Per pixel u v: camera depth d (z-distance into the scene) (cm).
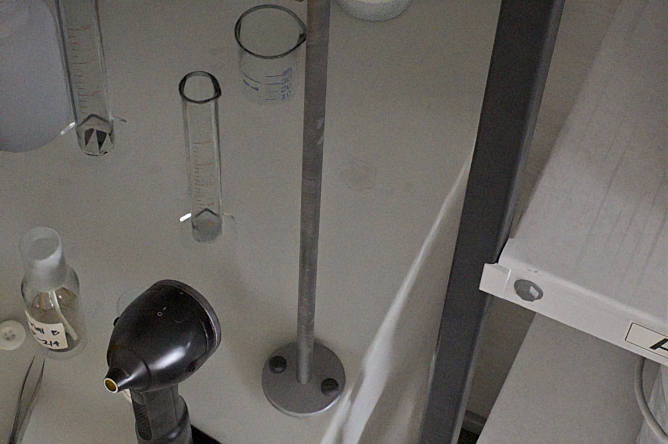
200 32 112.4
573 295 76.3
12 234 103.1
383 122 108.7
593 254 76.7
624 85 82.2
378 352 102.2
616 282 75.9
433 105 109.6
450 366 87.2
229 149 107.2
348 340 99.8
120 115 108.4
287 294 101.4
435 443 95.9
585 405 116.6
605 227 77.5
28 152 106.6
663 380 98.7
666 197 78.6
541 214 77.8
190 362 79.3
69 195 104.8
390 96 109.9
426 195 105.7
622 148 80.1
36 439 95.5
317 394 97.3
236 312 100.6
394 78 110.7
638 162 79.6
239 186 105.6
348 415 107.8
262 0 114.1
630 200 78.4
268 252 103.0
